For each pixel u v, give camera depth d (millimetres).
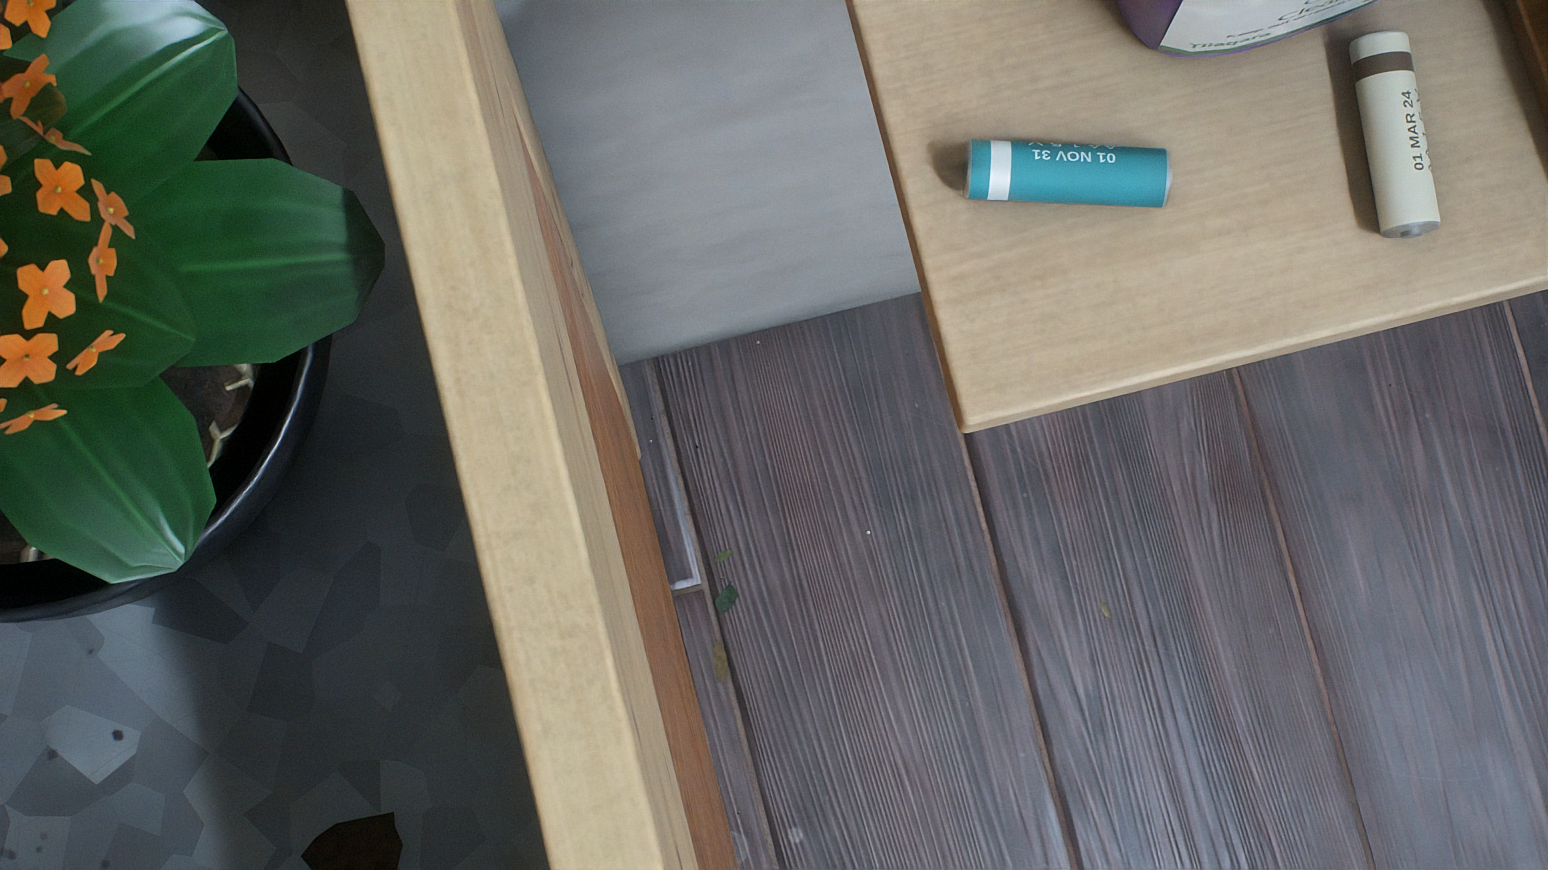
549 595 478
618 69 957
